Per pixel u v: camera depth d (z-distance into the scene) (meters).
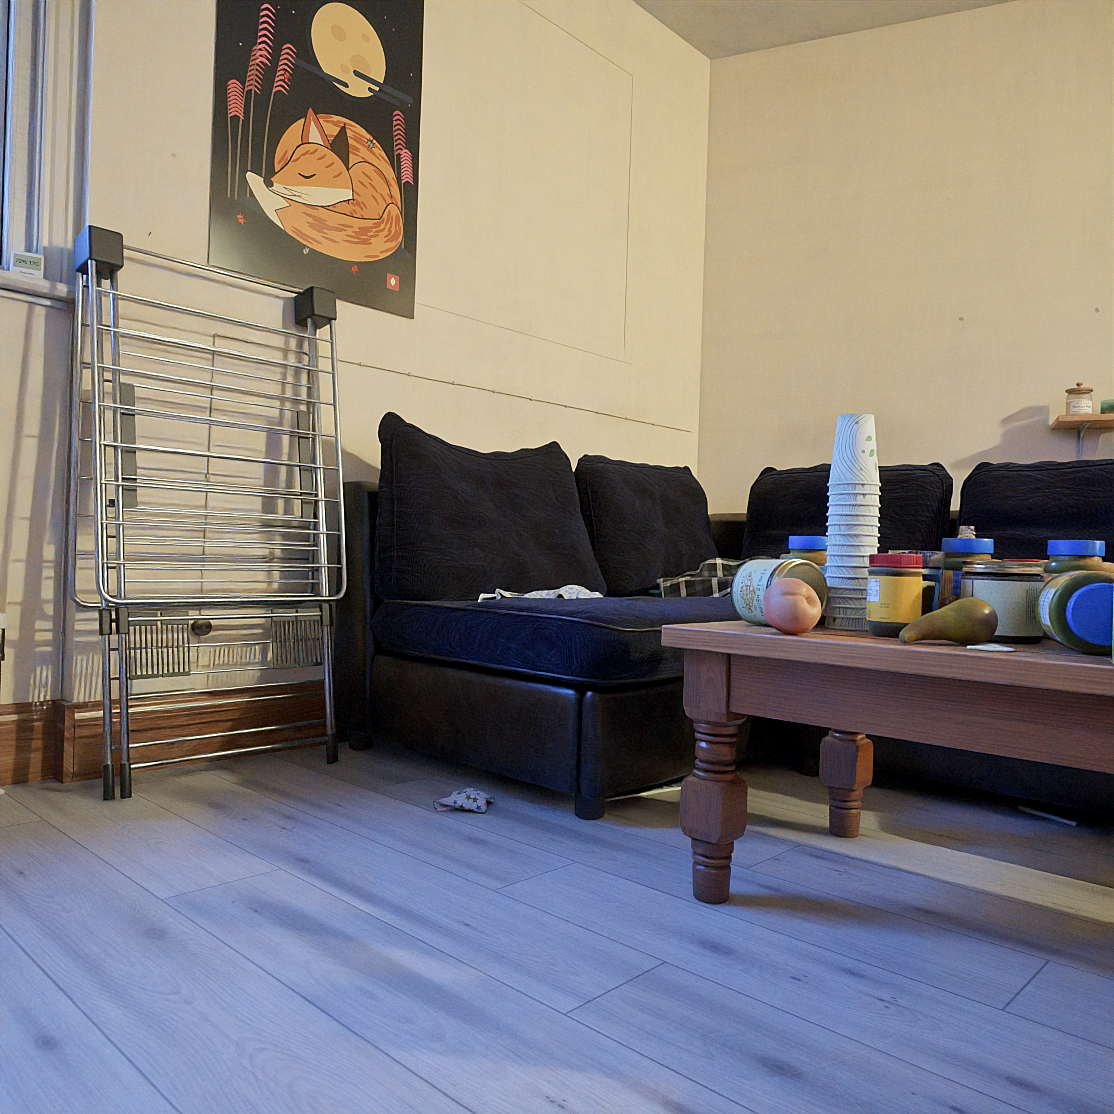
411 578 2.107
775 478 2.977
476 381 2.749
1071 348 3.103
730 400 3.571
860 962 1.166
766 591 1.269
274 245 2.242
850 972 1.136
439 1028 0.971
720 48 3.539
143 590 2.034
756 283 3.537
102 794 1.832
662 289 3.425
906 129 3.324
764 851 1.603
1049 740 1.036
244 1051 0.915
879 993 1.083
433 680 2.048
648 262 3.358
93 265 1.849
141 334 1.909
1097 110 3.081
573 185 3.048
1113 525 2.242
